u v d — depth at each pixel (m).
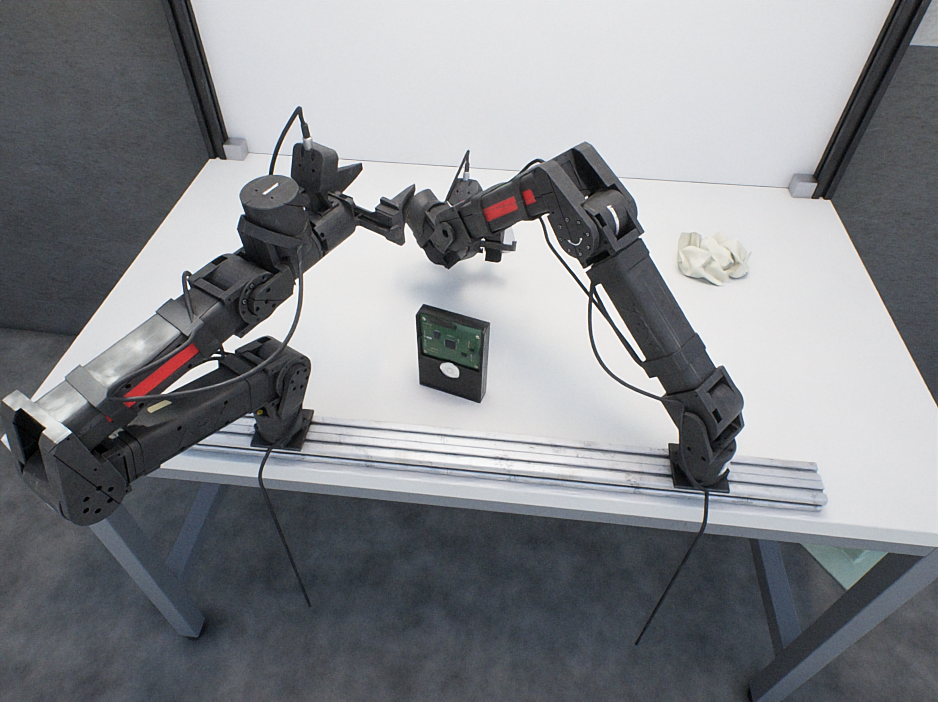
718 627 1.522
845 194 1.429
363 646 1.484
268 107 1.377
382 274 1.168
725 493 0.832
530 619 1.530
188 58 1.287
